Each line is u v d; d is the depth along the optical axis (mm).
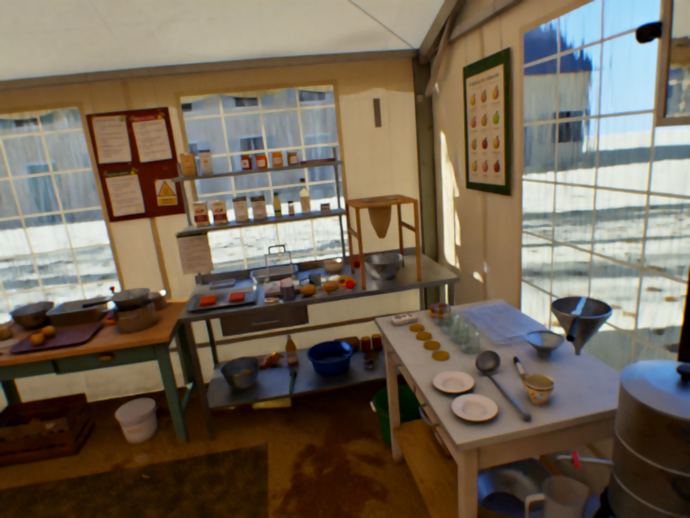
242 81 2871
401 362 1707
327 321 3418
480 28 2277
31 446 2552
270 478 2295
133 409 2715
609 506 1138
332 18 2496
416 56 2973
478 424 1269
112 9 2123
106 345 2332
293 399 3024
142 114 2798
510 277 2360
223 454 2518
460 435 1230
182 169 2683
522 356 1629
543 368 1531
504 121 2158
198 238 2911
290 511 2066
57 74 2637
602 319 1256
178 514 2104
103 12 2133
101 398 3246
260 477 2309
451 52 2670
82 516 2134
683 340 1153
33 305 2816
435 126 3092
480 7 2255
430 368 1611
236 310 2431
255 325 2459
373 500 2086
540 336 1664
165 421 2896
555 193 1877
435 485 1835
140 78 2783
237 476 2333
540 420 1257
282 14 2384
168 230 3034
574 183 1745
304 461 2401
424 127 3107
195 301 2641
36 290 2969
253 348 3363
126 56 2560
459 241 2970
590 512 1235
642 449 950
